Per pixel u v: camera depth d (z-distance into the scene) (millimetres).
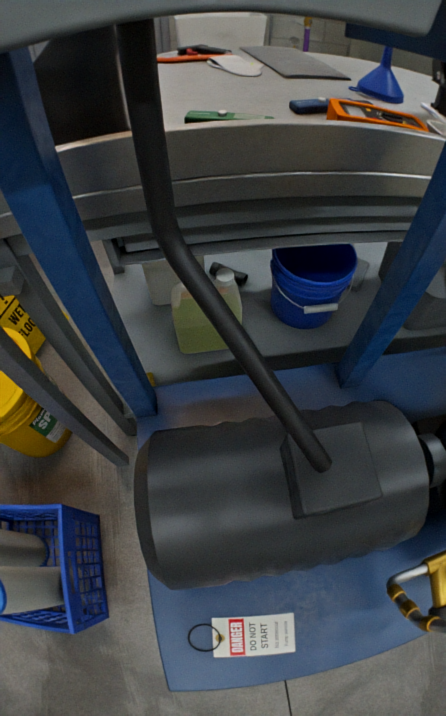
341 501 299
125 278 1207
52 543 945
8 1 67
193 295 247
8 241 408
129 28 107
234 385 649
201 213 434
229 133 313
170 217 213
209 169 346
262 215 451
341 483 307
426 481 355
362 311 1140
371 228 535
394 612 447
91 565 921
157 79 140
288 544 340
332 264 1078
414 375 660
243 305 1147
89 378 751
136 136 163
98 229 427
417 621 283
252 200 427
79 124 327
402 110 496
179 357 1051
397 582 372
